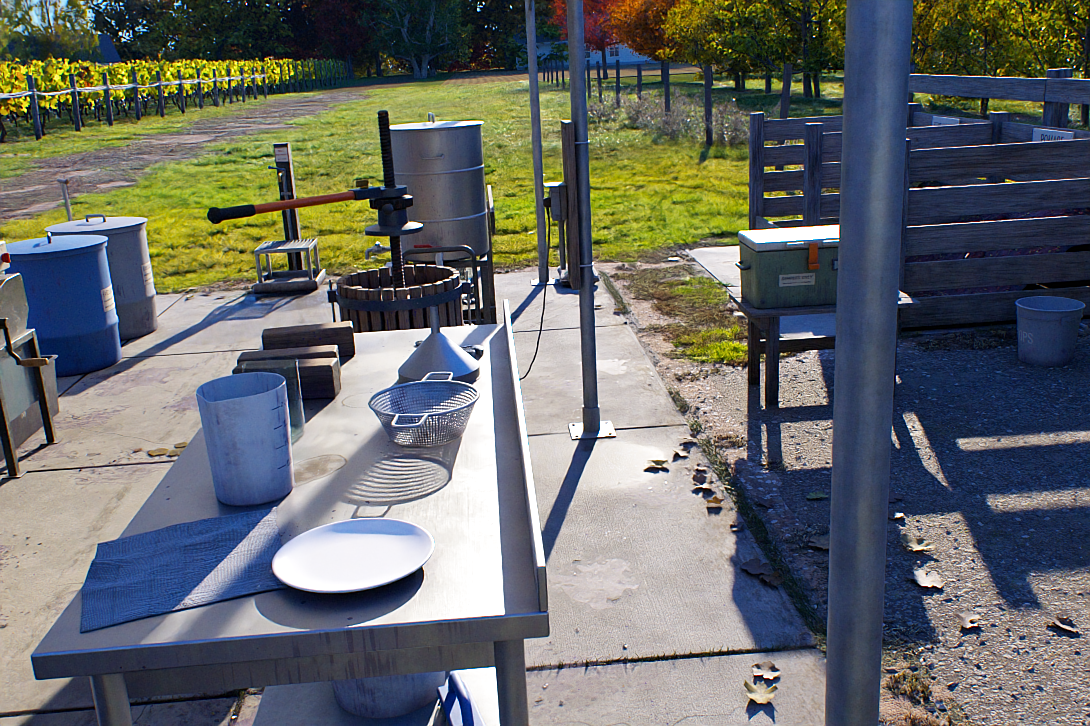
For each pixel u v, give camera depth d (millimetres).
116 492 3921
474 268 4594
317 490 1625
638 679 2580
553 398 4723
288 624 1238
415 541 1404
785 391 4651
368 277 3227
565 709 2477
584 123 3911
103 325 5549
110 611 1289
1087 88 5882
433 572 1344
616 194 11104
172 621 1260
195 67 47018
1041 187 5291
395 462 1721
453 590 1296
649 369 5077
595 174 13163
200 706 2570
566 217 3976
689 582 3033
